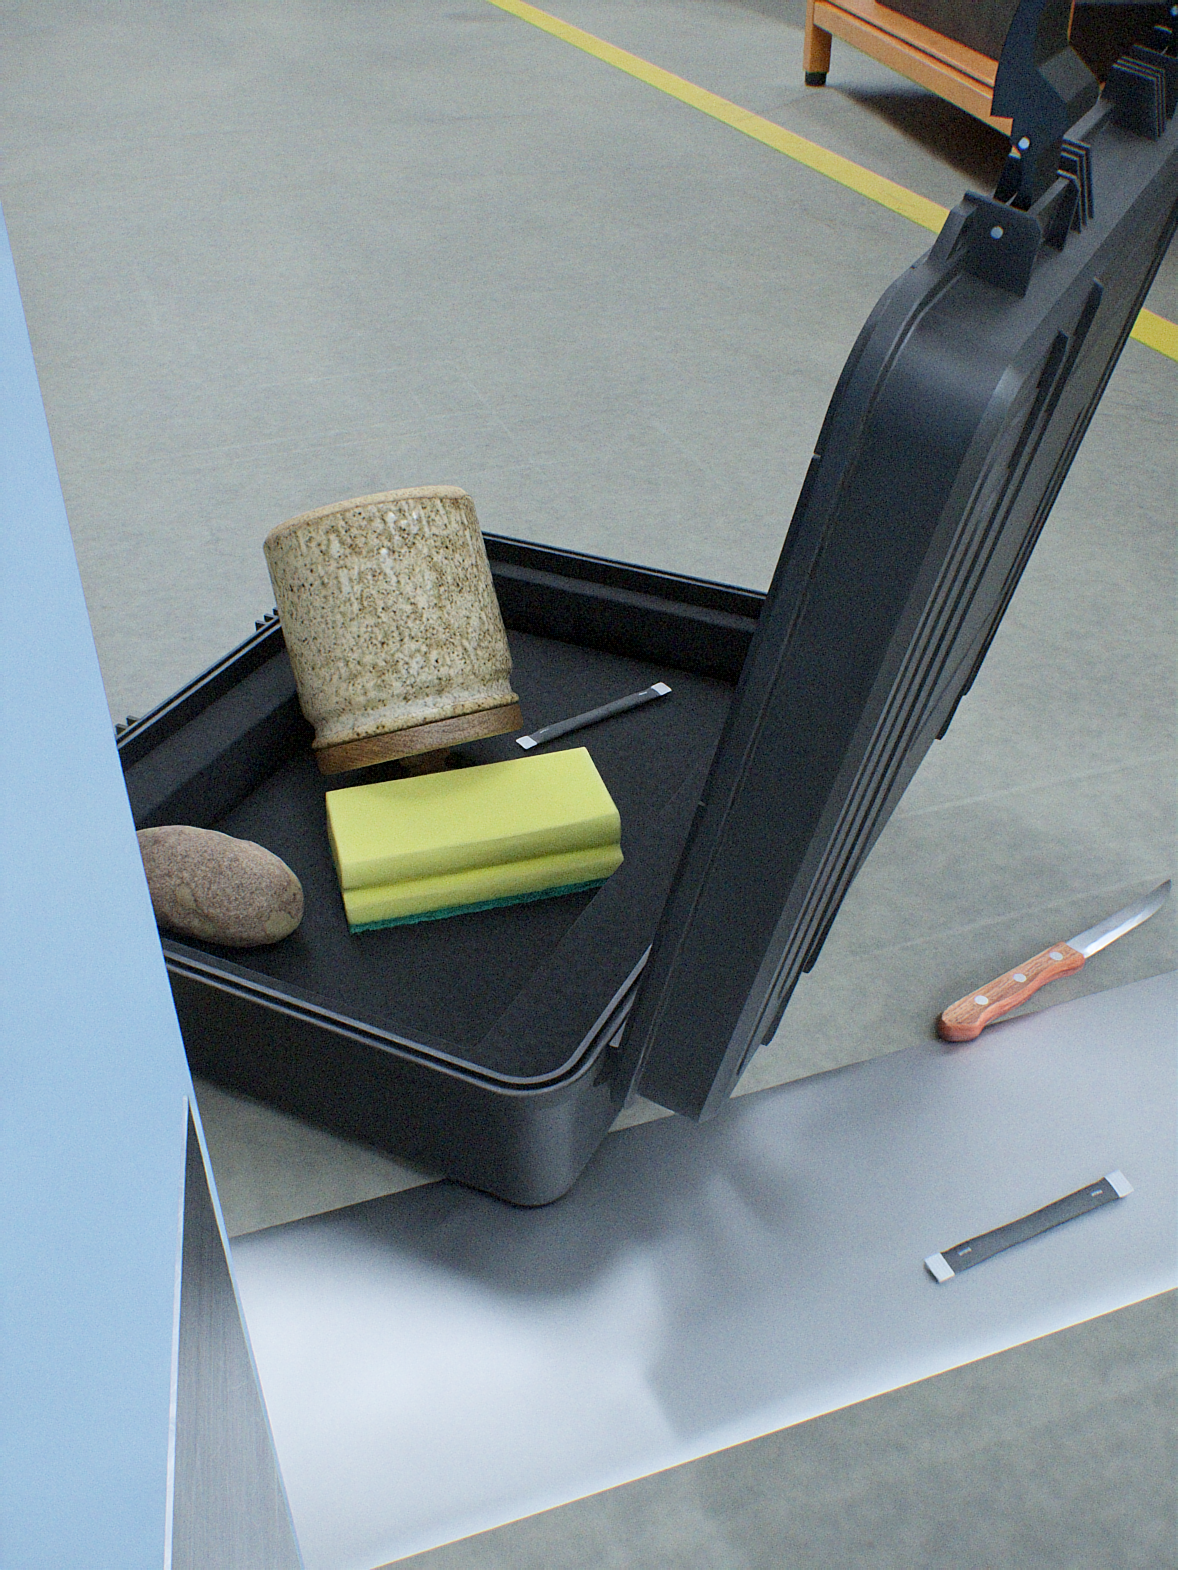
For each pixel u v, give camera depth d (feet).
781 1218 2.324
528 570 3.483
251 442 4.742
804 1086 2.549
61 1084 0.794
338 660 2.762
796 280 5.993
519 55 9.758
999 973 2.779
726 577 4.006
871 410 1.375
